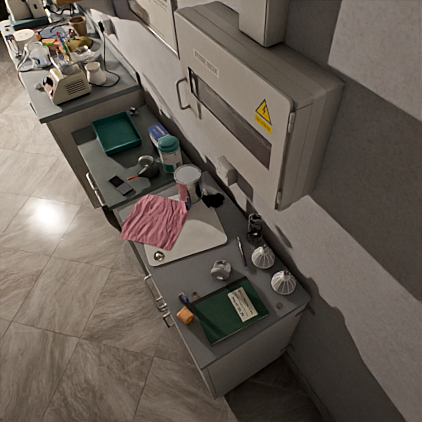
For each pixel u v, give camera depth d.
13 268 2.187
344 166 0.687
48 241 2.305
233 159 0.873
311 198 0.852
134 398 1.692
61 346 1.867
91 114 1.842
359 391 1.132
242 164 0.837
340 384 1.256
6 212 2.482
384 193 0.624
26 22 2.319
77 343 1.874
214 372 1.127
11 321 1.969
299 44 0.644
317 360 1.360
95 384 1.740
